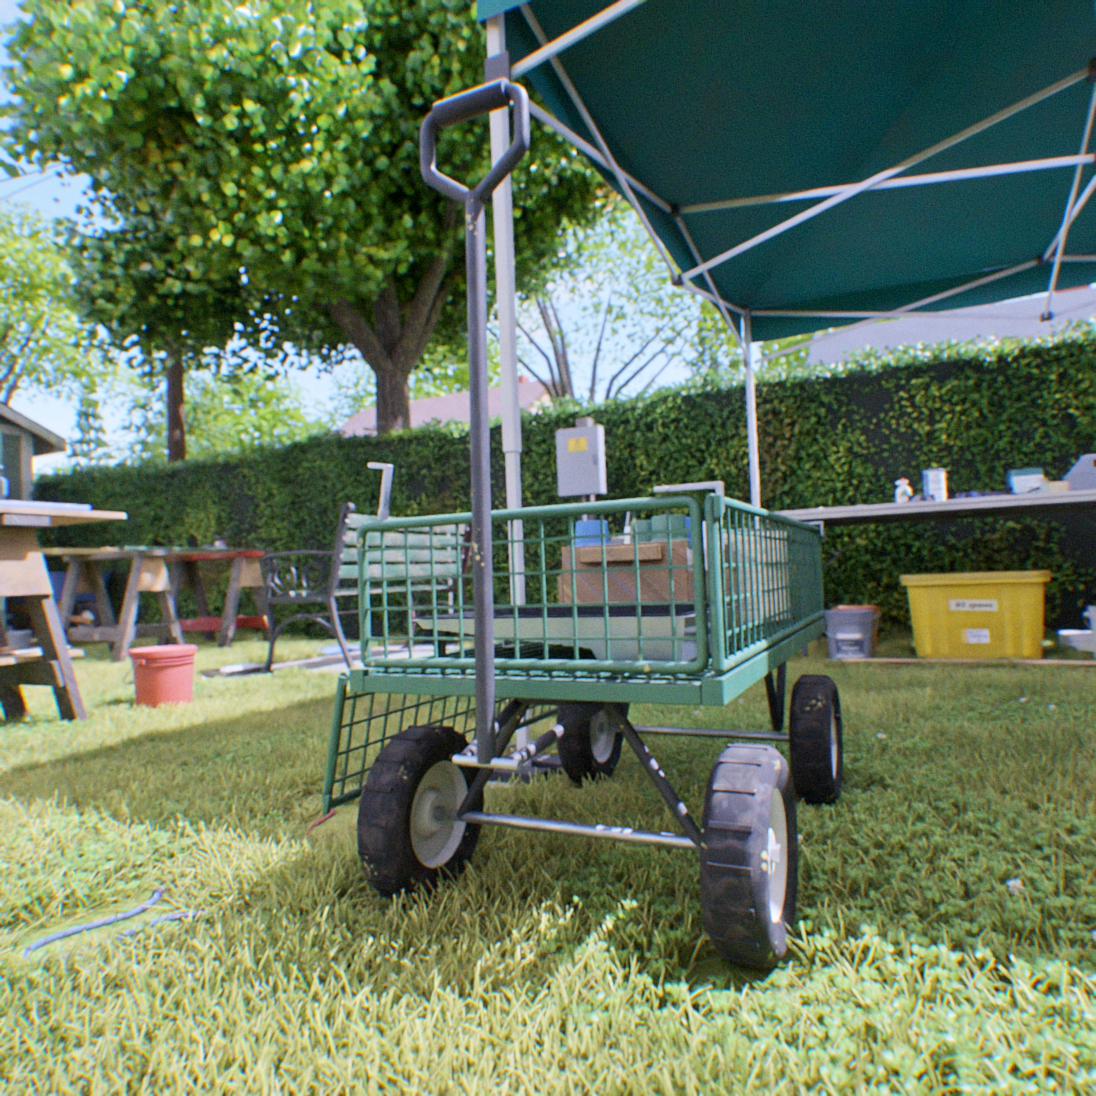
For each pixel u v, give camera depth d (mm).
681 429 5113
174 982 813
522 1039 745
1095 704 2226
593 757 1657
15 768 1995
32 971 876
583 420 5124
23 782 1880
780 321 4579
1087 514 4144
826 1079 631
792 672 3018
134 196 6740
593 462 4989
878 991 767
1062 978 779
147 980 841
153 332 7446
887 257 4110
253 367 8004
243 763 1900
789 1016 752
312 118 4926
